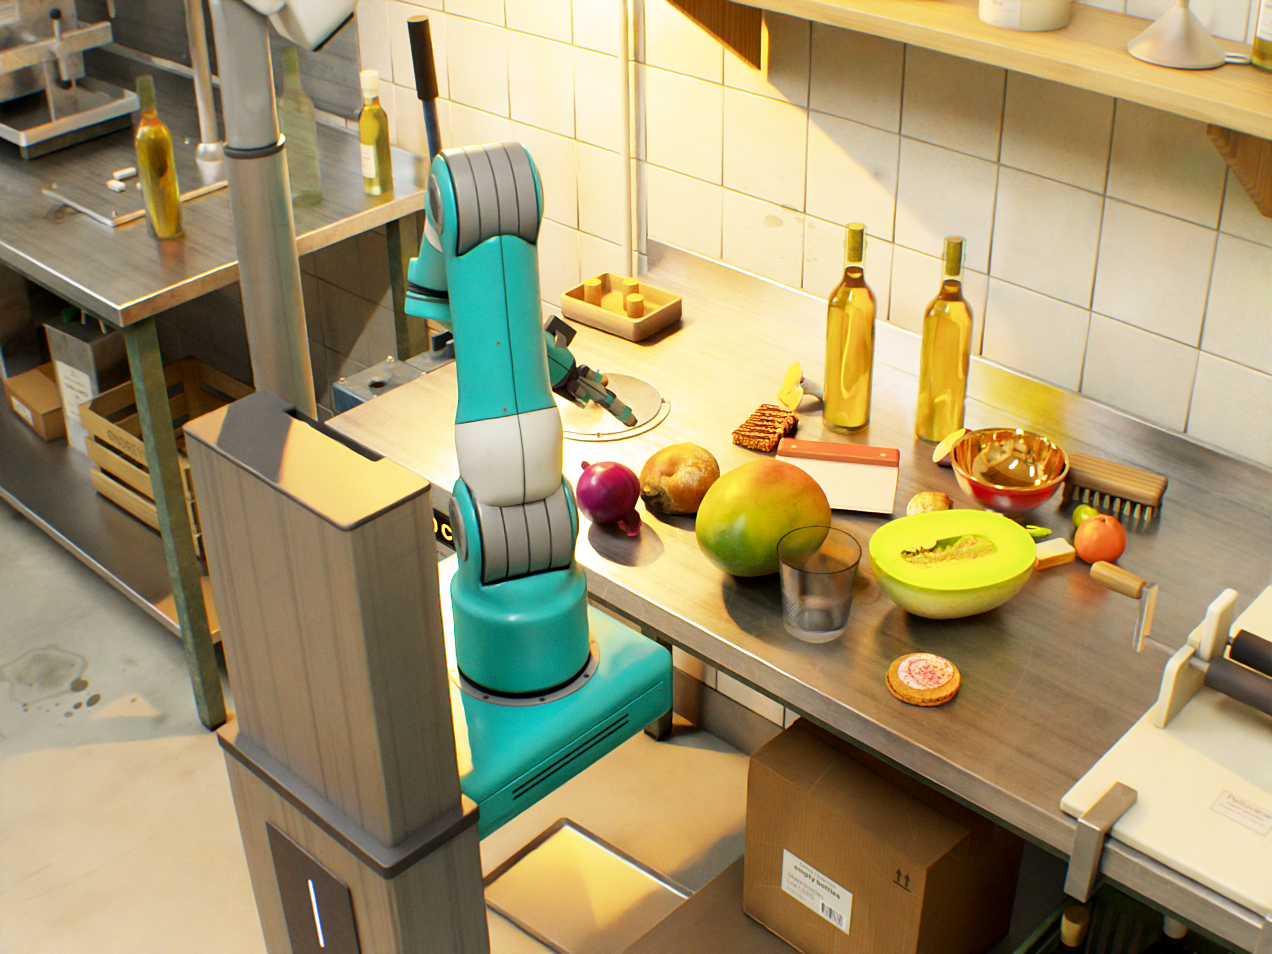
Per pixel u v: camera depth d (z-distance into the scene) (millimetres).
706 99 2314
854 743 1677
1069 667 1653
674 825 2699
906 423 2087
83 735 2901
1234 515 1891
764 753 2114
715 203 2384
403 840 1351
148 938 2480
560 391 1681
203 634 2811
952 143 2047
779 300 2320
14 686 3023
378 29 2782
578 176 2571
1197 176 1820
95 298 2473
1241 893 1354
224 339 3611
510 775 1450
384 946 1398
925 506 1846
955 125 2032
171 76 3267
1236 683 1486
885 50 2061
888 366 2221
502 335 1363
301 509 1214
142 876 2597
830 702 1624
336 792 1372
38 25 3063
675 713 2948
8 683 3030
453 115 2730
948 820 1996
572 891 2568
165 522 2681
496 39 2578
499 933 2496
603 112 2473
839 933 2108
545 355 1404
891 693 1625
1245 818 1430
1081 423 2031
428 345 3049
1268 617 1690
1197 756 1506
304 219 2704
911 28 1746
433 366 2570
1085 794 1467
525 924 2486
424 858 1360
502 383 1379
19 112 3145
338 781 1360
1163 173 1850
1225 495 1919
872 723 1592
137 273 2534
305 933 1517
